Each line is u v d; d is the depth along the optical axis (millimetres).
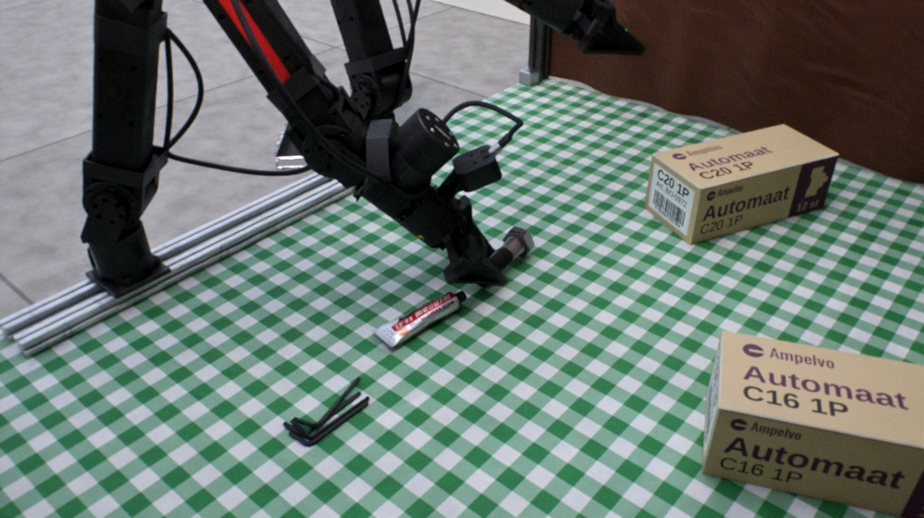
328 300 887
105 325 852
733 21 1190
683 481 671
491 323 851
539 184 1113
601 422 729
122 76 733
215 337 834
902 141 1093
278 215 1005
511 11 4265
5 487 670
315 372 788
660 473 678
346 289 905
